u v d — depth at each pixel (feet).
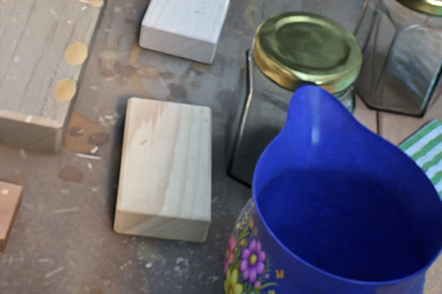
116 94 2.279
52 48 2.225
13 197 1.950
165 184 1.983
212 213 2.042
